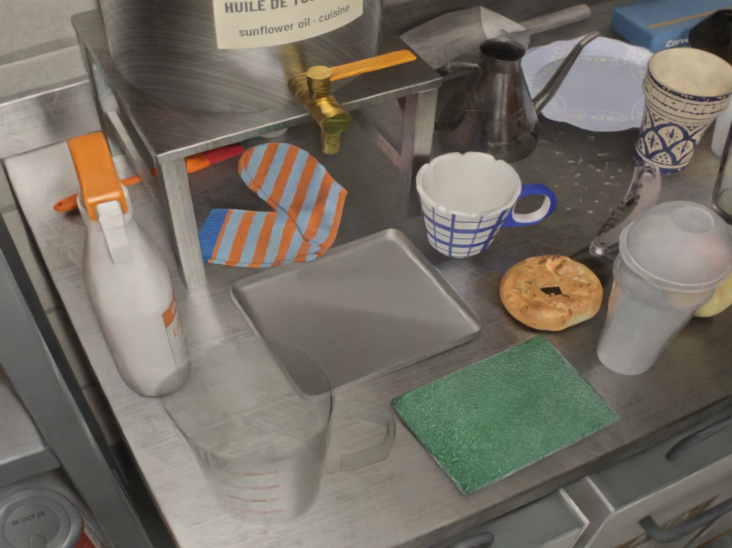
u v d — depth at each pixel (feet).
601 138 3.282
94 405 4.755
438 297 2.762
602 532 3.192
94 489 2.349
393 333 2.669
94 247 2.087
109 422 4.949
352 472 2.368
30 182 3.073
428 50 3.541
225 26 2.127
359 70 2.219
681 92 2.795
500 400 2.493
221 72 2.248
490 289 2.795
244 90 2.301
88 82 3.059
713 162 3.214
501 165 2.750
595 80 3.481
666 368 2.606
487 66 2.944
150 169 3.074
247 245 2.877
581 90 3.437
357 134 3.262
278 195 3.025
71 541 2.878
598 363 2.616
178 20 2.130
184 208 2.476
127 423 2.450
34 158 3.155
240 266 2.831
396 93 2.476
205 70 2.248
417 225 2.969
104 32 2.637
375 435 2.446
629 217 2.943
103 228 1.831
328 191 3.028
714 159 3.226
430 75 2.513
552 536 3.244
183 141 2.310
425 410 2.468
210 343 2.638
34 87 3.062
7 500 2.967
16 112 3.017
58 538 2.882
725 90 2.936
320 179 3.082
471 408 2.475
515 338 2.672
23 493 2.989
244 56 2.209
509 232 2.957
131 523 2.607
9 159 3.150
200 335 2.657
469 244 2.757
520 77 2.984
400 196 2.934
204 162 3.103
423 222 2.808
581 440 2.442
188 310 2.717
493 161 2.765
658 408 2.513
